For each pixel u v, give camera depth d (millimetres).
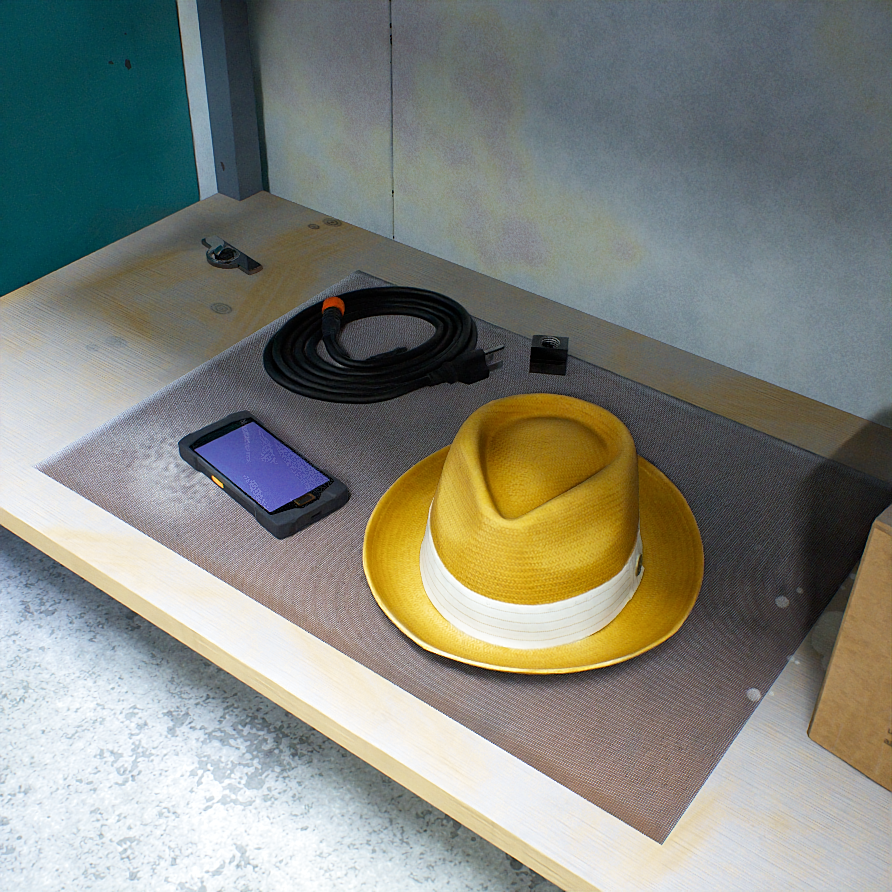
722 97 1075
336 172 1422
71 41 1343
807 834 757
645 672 862
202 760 1068
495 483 877
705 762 800
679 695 845
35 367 1158
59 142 1382
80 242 1463
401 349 1173
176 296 1268
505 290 1288
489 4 1176
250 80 1383
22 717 1103
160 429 1082
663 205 1168
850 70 993
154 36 1435
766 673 863
